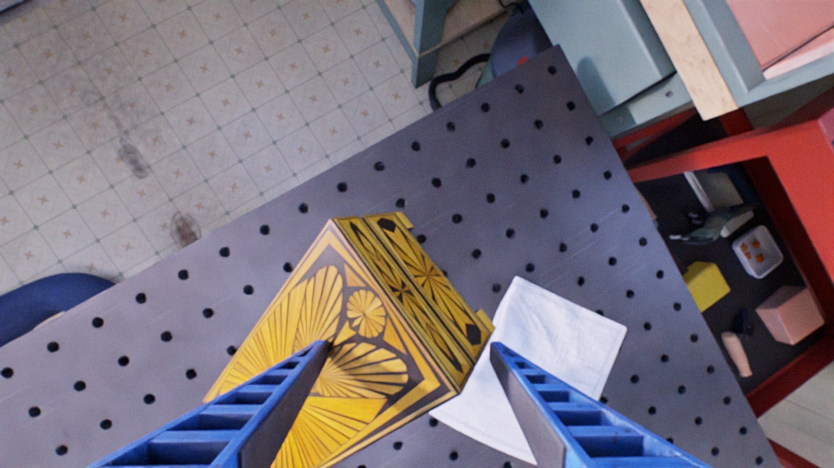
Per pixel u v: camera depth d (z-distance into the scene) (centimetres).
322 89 107.2
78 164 99.1
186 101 102.4
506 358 10.1
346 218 11.1
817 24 24.4
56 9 98.0
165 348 29.4
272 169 105.6
